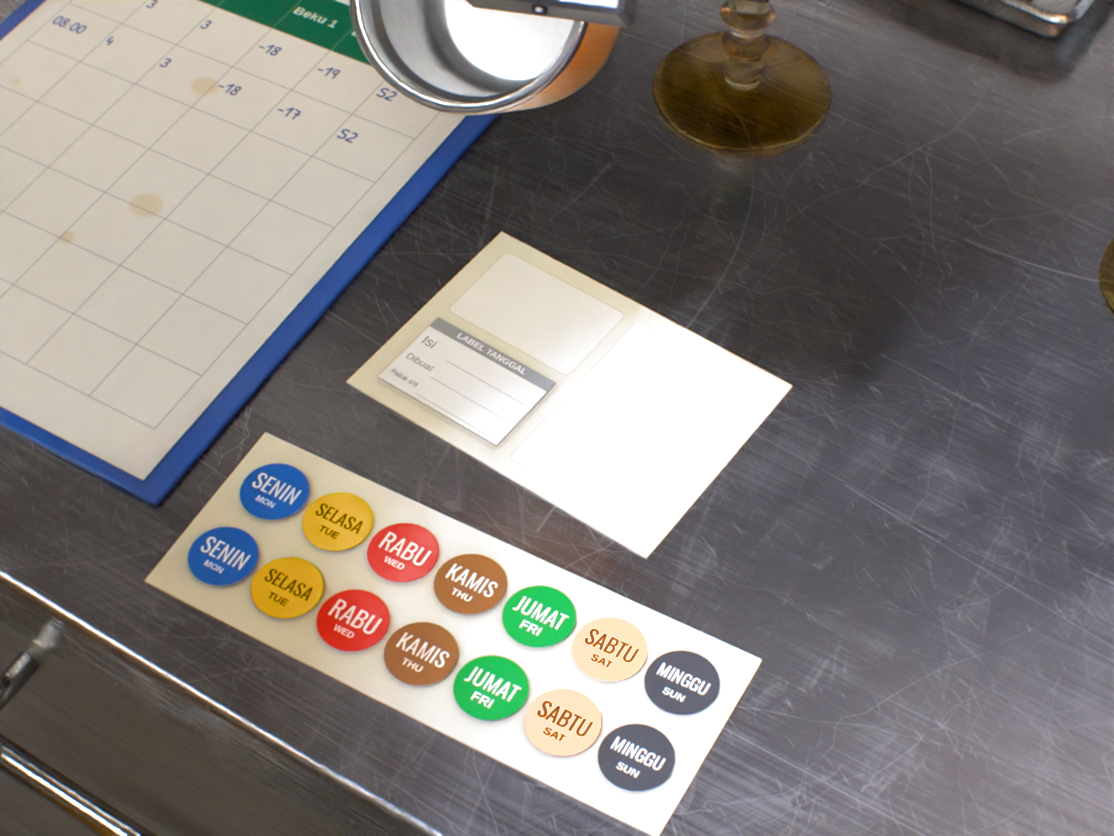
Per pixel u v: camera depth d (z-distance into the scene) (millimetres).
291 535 683
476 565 672
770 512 688
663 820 612
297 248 765
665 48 844
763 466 701
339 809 638
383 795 620
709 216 780
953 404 718
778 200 785
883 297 752
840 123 814
